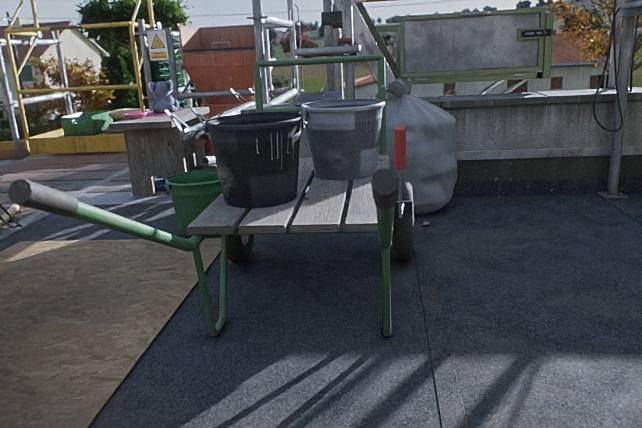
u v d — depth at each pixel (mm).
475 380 1378
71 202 879
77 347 1623
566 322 1629
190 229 1500
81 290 2021
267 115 1805
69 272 2198
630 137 2826
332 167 1903
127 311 1834
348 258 2206
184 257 2290
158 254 2341
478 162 2936
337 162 1890
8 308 1906
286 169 1629
